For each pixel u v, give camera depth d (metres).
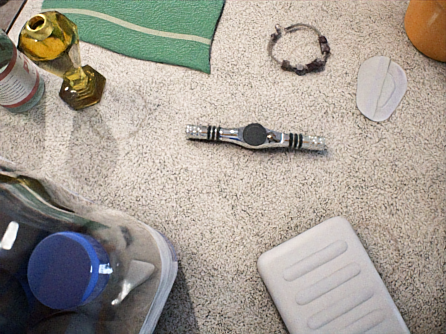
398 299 0.322
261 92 0.403
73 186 0.381
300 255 0.311
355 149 0.375
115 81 0.419
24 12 0.463
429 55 0.398
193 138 0.390
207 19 0.434
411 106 0.386
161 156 0.386
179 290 0.340
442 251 0.333
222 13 0.442
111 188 0.377
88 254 0.150
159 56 0.423
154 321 0.274
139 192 0.374
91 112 0.408
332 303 0.296
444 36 0.353
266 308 0.329
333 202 0.358
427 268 0.329
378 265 0.334
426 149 0.369
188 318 0.331
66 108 0.412
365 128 0.382
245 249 0.349
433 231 0.341
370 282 0.299
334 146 0.377
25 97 0.390
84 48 0.438
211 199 0.367
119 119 0.403
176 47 0.425
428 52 0.395
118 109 0.407
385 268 0.333
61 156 0.393
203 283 0.340
